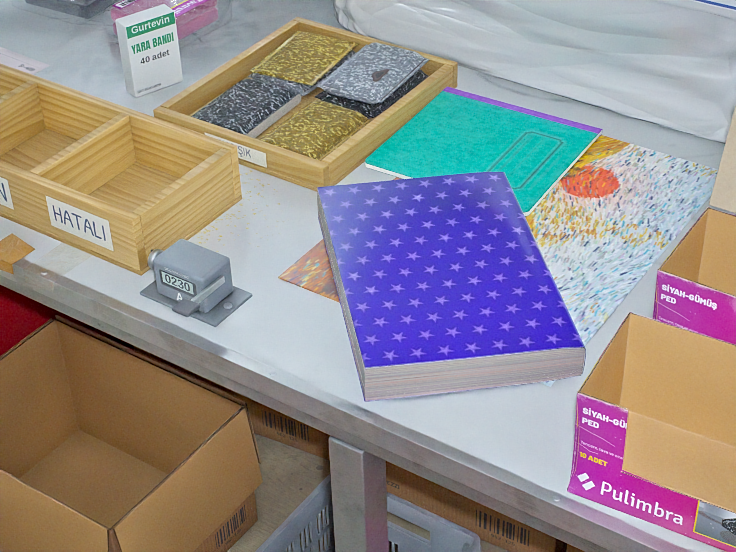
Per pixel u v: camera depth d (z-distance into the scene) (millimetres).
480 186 1439
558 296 1292
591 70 1620
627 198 1491
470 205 1411
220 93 1696
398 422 1218
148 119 1525
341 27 1850
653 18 1540
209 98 1680
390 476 2176
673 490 1080
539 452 1183
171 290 1356
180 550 1977
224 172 1471
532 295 1290
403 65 1662
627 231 1441
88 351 2216
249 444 2064
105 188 1531
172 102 1626
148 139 1538
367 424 1221
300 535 2163
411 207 1407
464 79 1723
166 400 2157
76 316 1442
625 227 1447
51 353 2243
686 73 1546
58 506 1887
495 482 1160
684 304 1209
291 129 1584
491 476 1160
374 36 1797
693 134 1588
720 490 1138
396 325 1253
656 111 1597
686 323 1219
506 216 1395
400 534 2023
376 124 1571
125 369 2179
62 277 1406
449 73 1678
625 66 1594
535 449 1186
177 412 2156
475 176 1454
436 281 1310
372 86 1620
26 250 1446
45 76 1761
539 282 1307
